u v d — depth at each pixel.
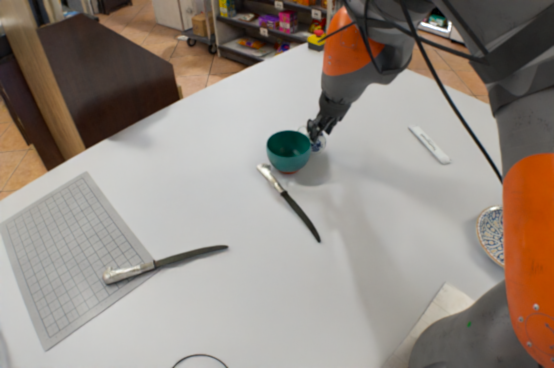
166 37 3.773
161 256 0.751
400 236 0.758
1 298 0.671
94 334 0.619
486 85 0.297
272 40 3.108
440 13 3.742
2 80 1.592
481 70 0.284
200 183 0.910
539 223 0.233
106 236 0.792
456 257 0.706
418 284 0.669
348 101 0.738
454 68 2.982
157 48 3.551
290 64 1.376
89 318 0.641
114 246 0.771
